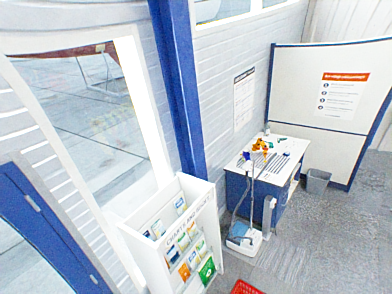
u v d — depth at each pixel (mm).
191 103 1648
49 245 1270
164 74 1562
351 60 2547
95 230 1481
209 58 1946
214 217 1999
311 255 2691
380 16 3313
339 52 2562
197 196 1962
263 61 2855
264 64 2908
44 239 1237
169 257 1970
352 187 3526
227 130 2614
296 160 2798
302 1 3310
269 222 2777
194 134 1792
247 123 3034
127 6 1237
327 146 3209
